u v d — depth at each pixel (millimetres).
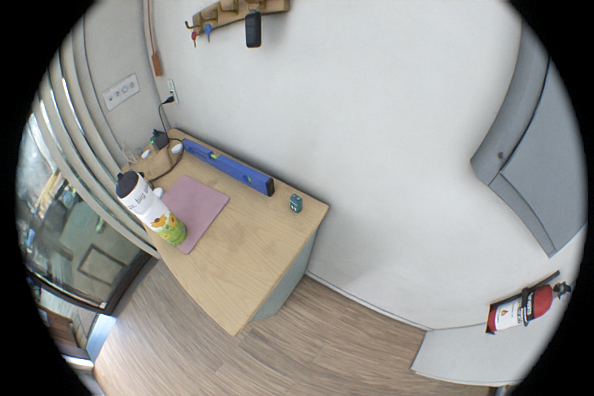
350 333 848
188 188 432
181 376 485
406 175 261
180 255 315
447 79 121
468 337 378
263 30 193
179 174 474
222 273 305
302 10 143
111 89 305
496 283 219
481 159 133
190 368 559
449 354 413
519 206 98
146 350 517
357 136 269
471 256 254
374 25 123
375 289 686
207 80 350
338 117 263
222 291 281
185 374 510
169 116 673
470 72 91
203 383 503
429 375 404
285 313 933
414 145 217
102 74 205
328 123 282
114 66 244
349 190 369
